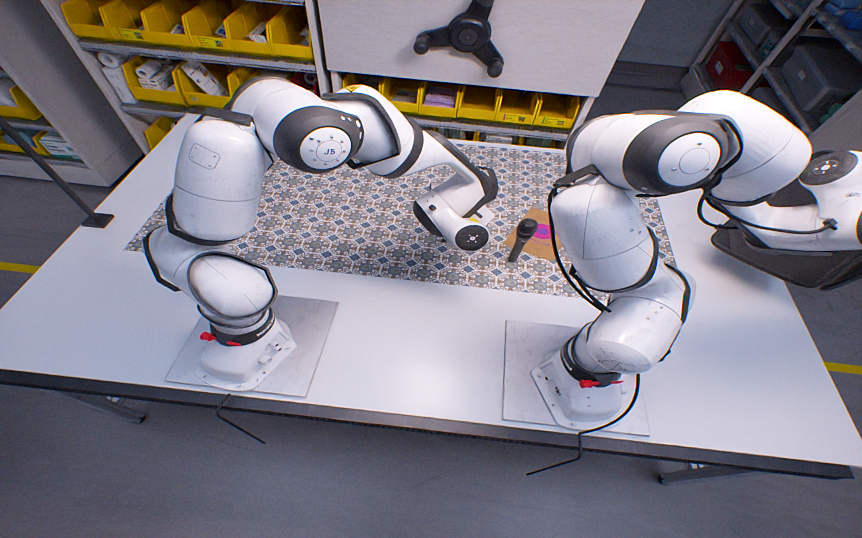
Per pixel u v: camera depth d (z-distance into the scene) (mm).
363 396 950
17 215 2254
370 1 1326
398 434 1626
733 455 908
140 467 1512
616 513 1489
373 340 1040
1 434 1561
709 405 974
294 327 1037
